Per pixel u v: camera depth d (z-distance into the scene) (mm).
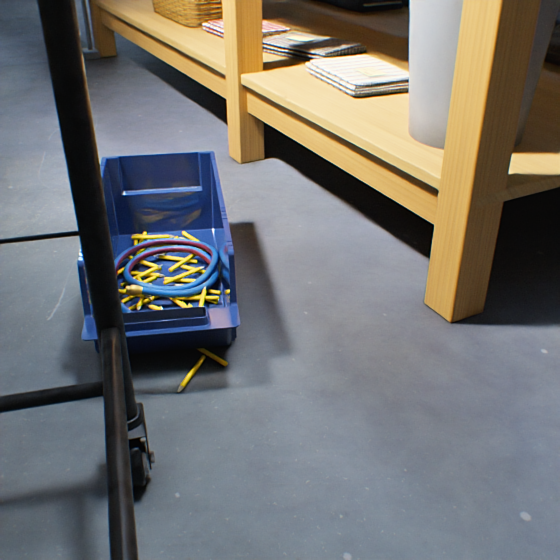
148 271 1178
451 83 1055
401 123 1245
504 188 979
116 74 2457
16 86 2314
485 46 858
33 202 1476
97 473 799
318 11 2322
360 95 1384
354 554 703
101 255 643
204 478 792
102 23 2616
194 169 1298
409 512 749
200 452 828
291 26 2081
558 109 1320
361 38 1921
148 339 967
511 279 1188
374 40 1896
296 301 1126
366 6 2274
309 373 961
